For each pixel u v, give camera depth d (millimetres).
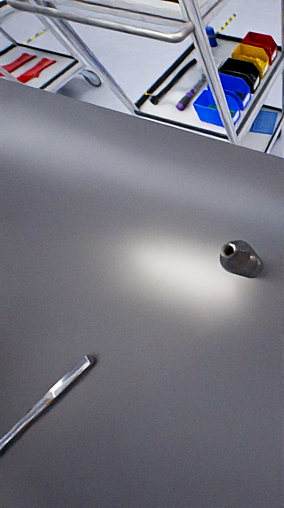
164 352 309
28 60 1442
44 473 255
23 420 263
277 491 251
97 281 351
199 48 437
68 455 262
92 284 349
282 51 924
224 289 347
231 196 423
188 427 274
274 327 325
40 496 247
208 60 455
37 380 294
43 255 368
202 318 329
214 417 279
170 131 497
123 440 268
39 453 263
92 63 583
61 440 268
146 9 397
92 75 1571
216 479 255
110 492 249
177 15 388
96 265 362
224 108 578
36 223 394
